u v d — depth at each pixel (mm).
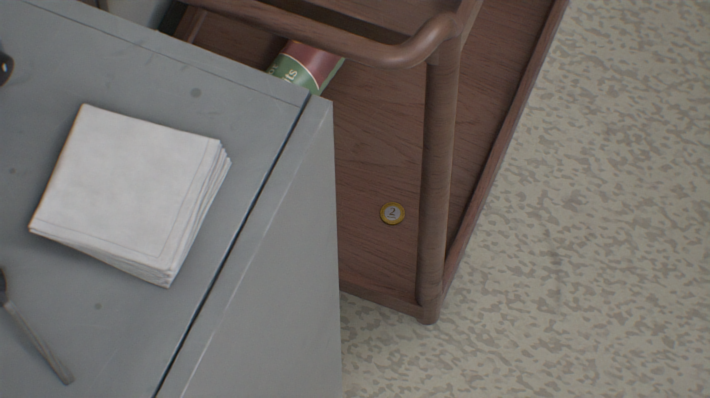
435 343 2464
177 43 1652
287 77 2402
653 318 2476
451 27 1768
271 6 1765
